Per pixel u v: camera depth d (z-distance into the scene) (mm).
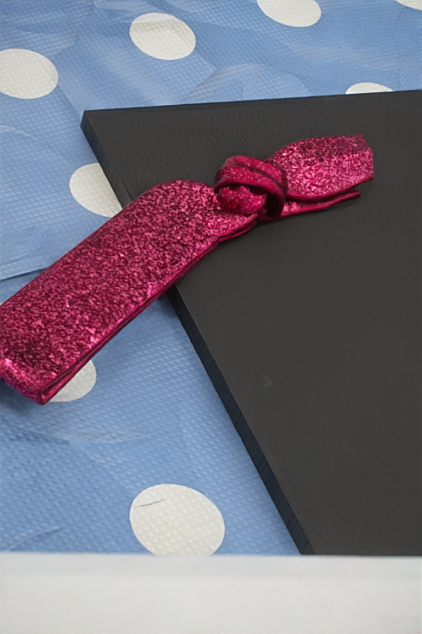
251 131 292
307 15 332
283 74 314
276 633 70
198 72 307
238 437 243
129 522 226
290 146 284
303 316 260
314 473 237
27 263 258
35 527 221
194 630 70
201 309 255
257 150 288
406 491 239
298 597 74
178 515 230
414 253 279
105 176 278
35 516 223
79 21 308
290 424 242
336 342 258
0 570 77
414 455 245
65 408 238
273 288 263
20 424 234
